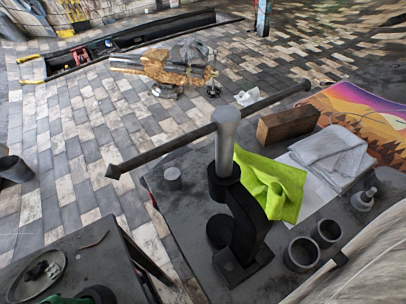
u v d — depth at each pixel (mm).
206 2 4861
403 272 232
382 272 252
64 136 2021
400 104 701
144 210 1471
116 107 2261
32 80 2867
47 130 2106
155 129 2001
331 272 439
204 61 1947
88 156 1828
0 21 3585
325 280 407
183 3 4833
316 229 415
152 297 1121
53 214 1476
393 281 223
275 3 4616
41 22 3834
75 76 2823
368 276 262
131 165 181
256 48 2983
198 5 4703
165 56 2088
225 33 3406
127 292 418
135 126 2045
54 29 4011
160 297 1120
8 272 461
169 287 1154
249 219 246
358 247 473
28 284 440
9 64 3171
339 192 492
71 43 3739
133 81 2584
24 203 1548
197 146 1831
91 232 507
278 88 2314
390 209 733
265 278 398
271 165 567
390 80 803
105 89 2514
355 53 2827
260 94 2260
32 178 1704
